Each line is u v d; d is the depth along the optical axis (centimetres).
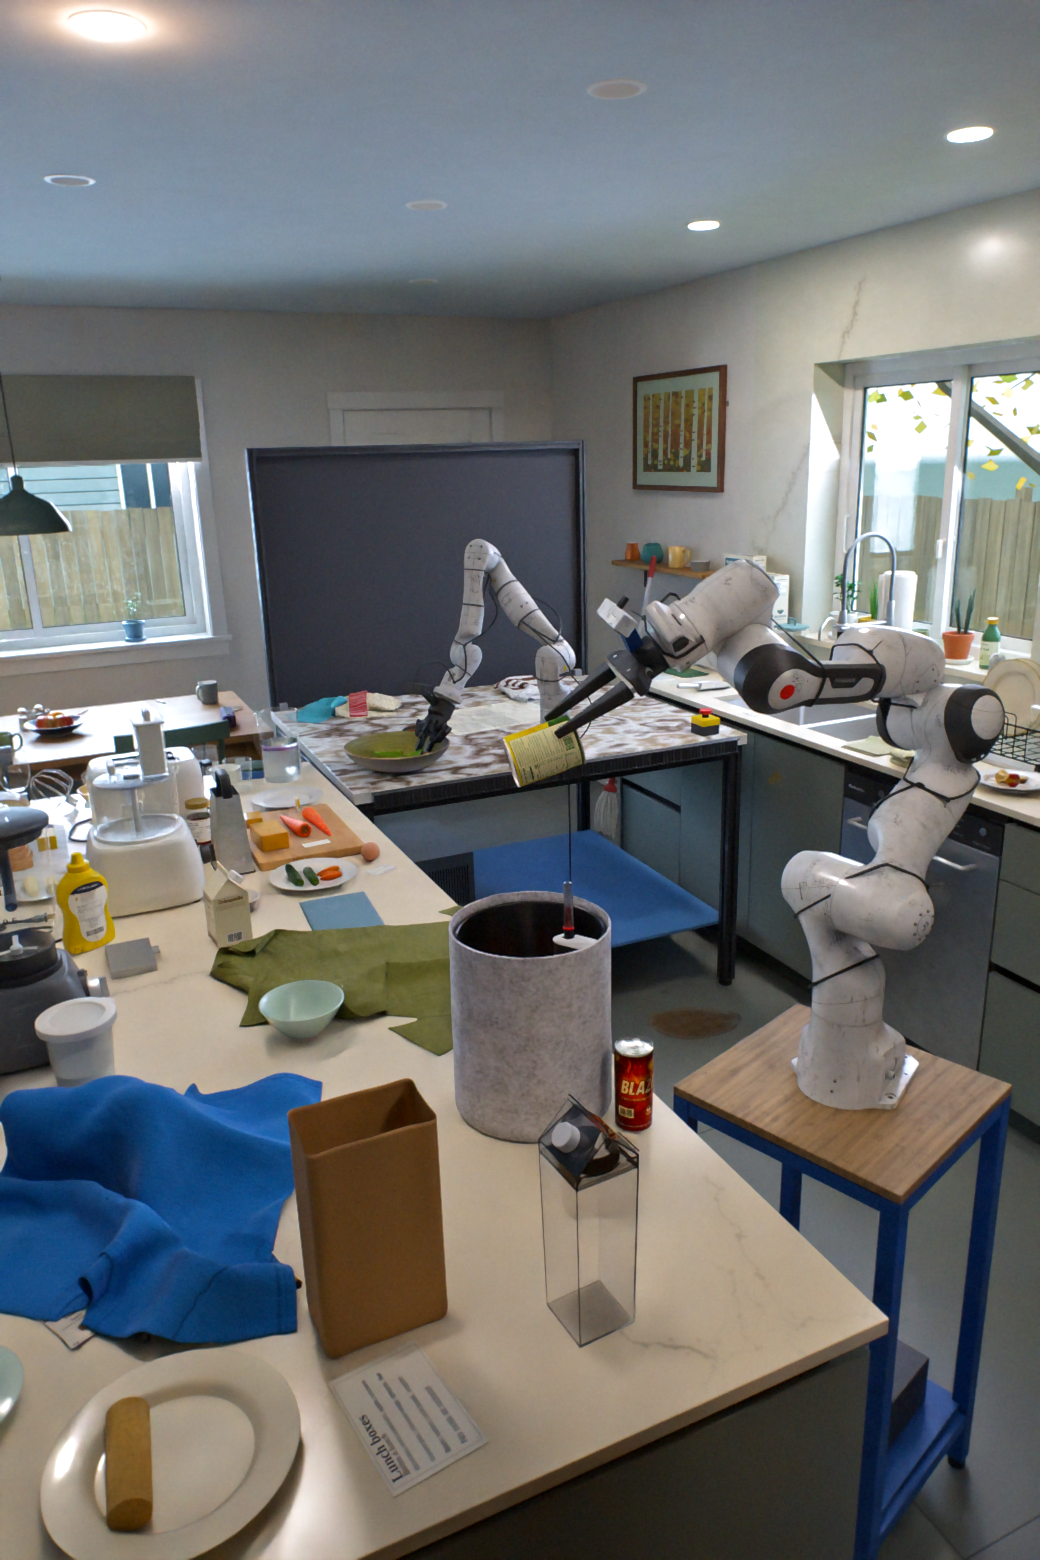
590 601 592.4
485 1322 115.8
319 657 405.5
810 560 426.1
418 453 401.1
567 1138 107.2
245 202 300.8
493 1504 96.6
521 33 184.6
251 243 358.4
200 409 522.2
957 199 322.0
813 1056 173.6
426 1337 114.1
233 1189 135.7
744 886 385.5
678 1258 124.2
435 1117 110.3
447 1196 135.6
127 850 217.8
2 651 524.0
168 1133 135.1
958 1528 187.6
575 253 393.2
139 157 253.4
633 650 150.5
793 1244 125.9
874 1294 158.2
